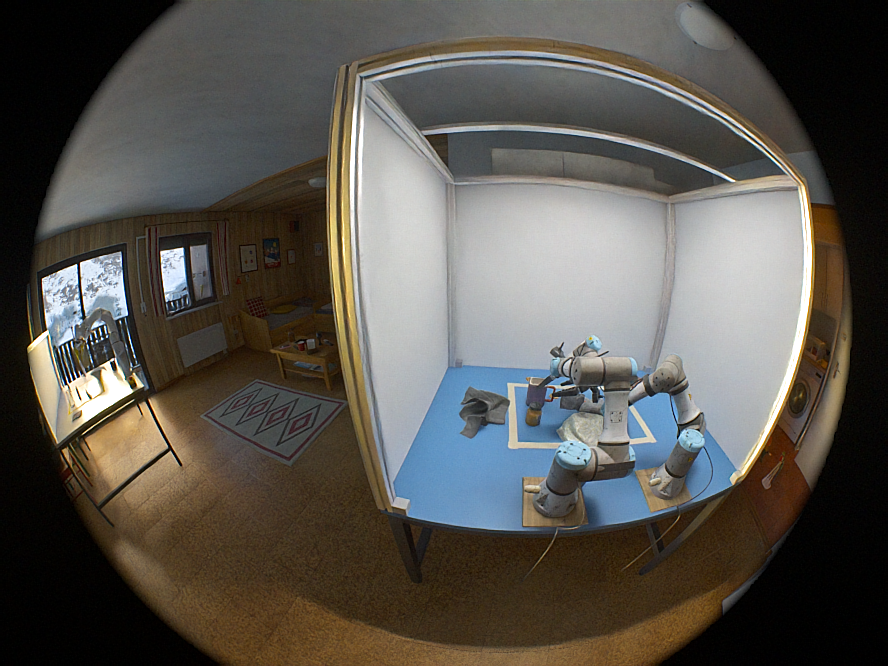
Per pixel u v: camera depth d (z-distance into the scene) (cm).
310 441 181.4
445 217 121.2
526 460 73.1
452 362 143.2
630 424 80.3
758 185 26.1
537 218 116.5
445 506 57.8
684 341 89.8
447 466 73.3
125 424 112.6
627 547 74.1
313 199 370.8
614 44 42.4
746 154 53.7
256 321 351.0
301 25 39.1
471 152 172.0
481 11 43.9
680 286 94.3
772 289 30.8
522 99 112.3
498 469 70.6
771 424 22.5
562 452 49.9
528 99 111.1
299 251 506.3
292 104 98.3
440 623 54.3
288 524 102.0
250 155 149.0
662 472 46.1
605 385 54.8
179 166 107.9
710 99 13.9
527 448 78.6
